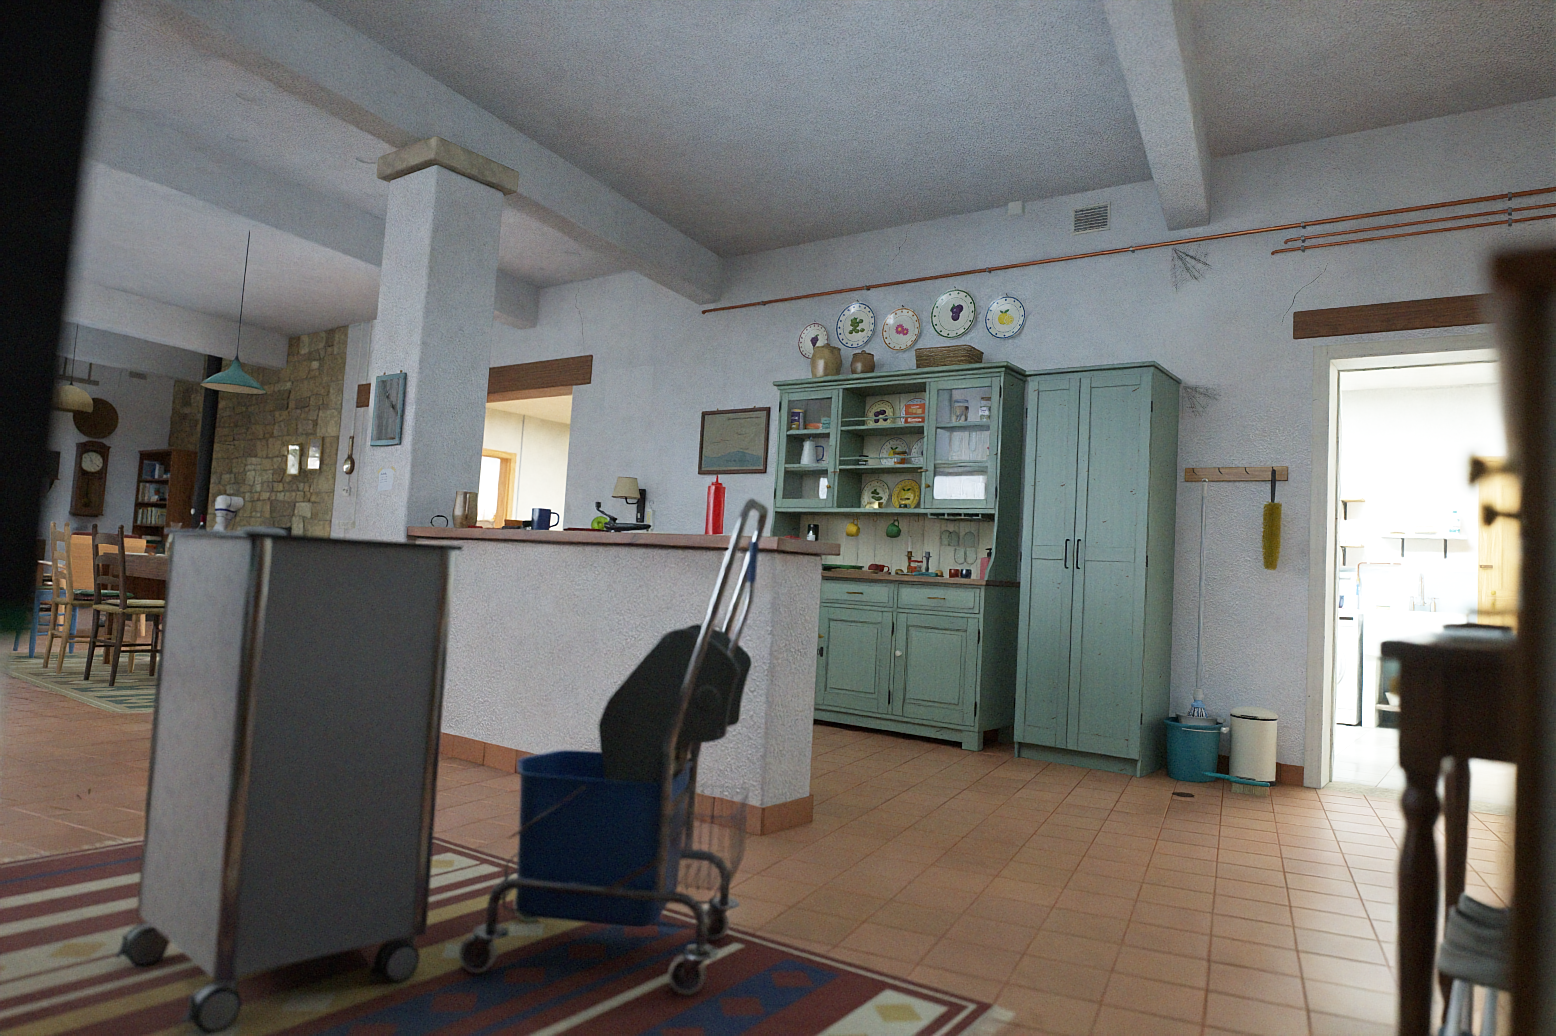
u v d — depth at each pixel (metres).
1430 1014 1.212
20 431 0.558
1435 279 4.589
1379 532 7.744
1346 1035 1.975
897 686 5.537
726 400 7.108
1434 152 4.635
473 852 2.893
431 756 2.024
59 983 1.860
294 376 10.862
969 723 5.262
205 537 1.932
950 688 5.350
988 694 5.325
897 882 2.857
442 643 2.044
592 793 2.074
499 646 4.171
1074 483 5.031
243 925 1.754
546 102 4.932
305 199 6.404
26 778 3.417
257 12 3.906
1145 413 4.850
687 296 7.133
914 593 5.522
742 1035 1.839
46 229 0.568
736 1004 1.972
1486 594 6.899
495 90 4.832
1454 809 2.013
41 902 2.266
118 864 2.572
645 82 4.673
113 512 12.197
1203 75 4.411
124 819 3.002
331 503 10.153
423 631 2.019
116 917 2.210
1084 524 4.982
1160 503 4.964
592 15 4.122
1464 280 4.520
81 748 3.962
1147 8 3.323
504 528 4.308
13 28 0.550
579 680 3.865
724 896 2.322
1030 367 5.755
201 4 3.699
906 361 6.253
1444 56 4.121
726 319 7.178
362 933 1.919
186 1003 1.819
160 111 5.376
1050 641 5.039
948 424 5.701
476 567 4.310
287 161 5.997
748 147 5.328
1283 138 4.960
